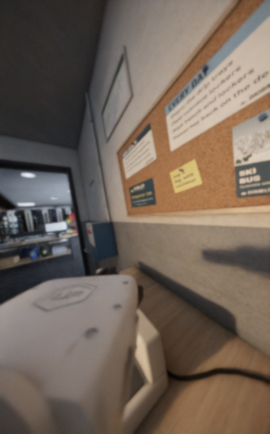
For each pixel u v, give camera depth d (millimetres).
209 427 156
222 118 210
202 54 220
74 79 744
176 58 281
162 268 445
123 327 61
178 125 282
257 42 164
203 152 245
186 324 296
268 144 170
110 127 626
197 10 232
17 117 972
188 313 327
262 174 179
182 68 250
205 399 179
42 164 1294
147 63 356
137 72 397
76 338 51
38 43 580
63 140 1308
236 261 242
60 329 56
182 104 266
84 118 1022
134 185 484
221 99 207
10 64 646
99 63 622
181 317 317
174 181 316
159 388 182
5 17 498
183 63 269
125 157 509
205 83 223
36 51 606
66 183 2886
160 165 350
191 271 338
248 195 196
